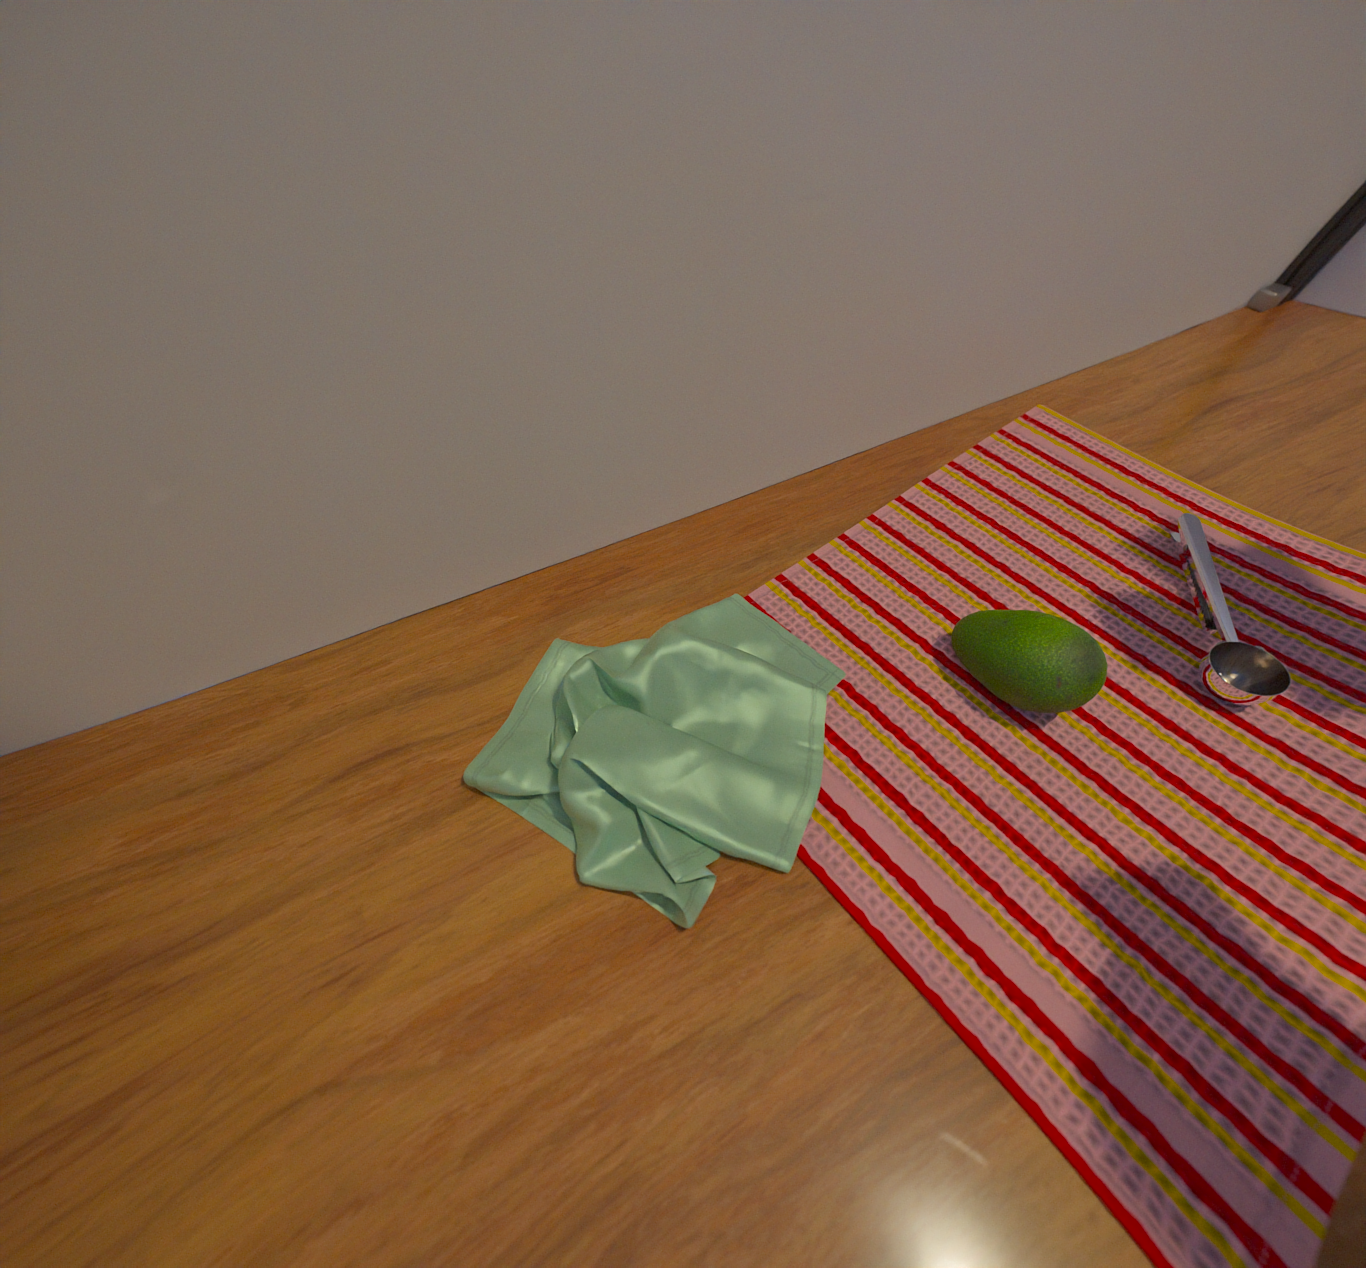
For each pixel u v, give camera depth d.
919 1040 0.402
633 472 0.586
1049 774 0.500
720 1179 0.364
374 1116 0.378
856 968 0.423
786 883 0.452
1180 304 0.820
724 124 0.434
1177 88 0.602
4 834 0.469
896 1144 0.375
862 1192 0.364
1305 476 0.702
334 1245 0.355
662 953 0.425
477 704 0.527
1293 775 0.506
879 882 0.451
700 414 0.579
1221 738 0.522
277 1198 0.364
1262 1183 0.381
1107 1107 0.387
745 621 0.570
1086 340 0.779
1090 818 0.481
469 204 0.396
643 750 0.469
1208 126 0.649
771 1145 0.373
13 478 0.392
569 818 0.471
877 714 0.526
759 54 0.419
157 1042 0.401
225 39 0.324
